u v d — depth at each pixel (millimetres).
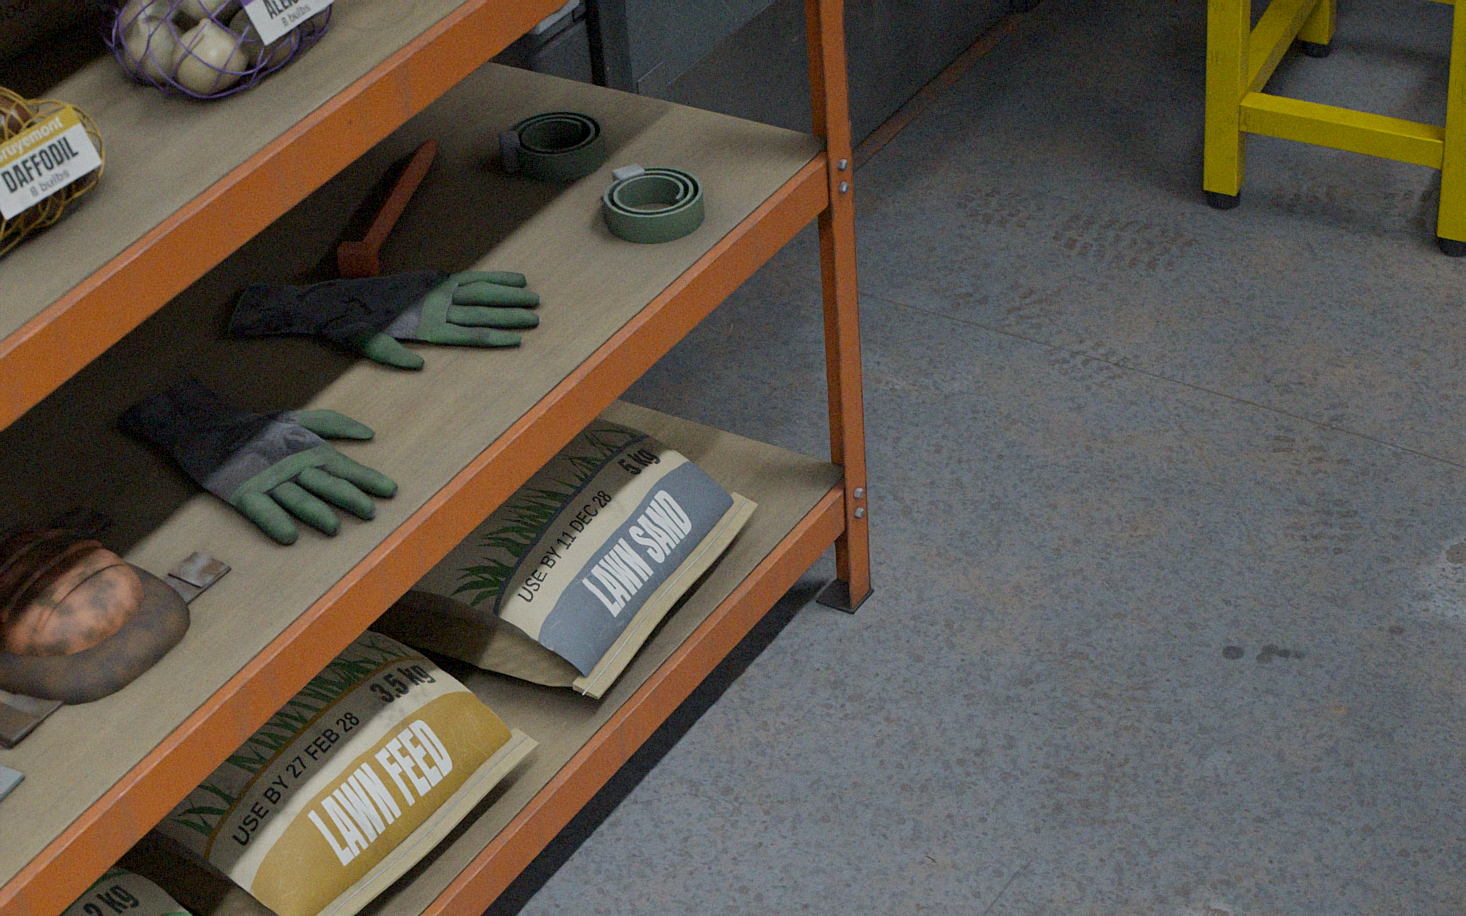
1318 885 2307
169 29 1800
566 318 2183
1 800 1857
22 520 2085
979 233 3088
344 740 2203
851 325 2440
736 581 2469
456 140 2411
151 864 2243
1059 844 2384
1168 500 2701
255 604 1973
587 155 2328
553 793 2306
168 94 1808
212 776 2187
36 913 1818
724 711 2563
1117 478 2736
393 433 2100
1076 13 3439
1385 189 3063
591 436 2467
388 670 2253
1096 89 3293
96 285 1656
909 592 2650
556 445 2126
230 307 2260
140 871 2253
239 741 1932
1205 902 2312
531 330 2177
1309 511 2662
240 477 2052
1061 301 2971
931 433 2827
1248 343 2875
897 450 2813
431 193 2350
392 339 2166
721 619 2438
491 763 2270
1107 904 2326
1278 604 2570
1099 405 2827
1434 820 2342
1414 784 2377
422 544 2028
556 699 2387
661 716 2409
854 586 2622
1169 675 2519
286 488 2043
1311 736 2437
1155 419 2798
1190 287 2962
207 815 2173
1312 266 2966
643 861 2437
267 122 1772
